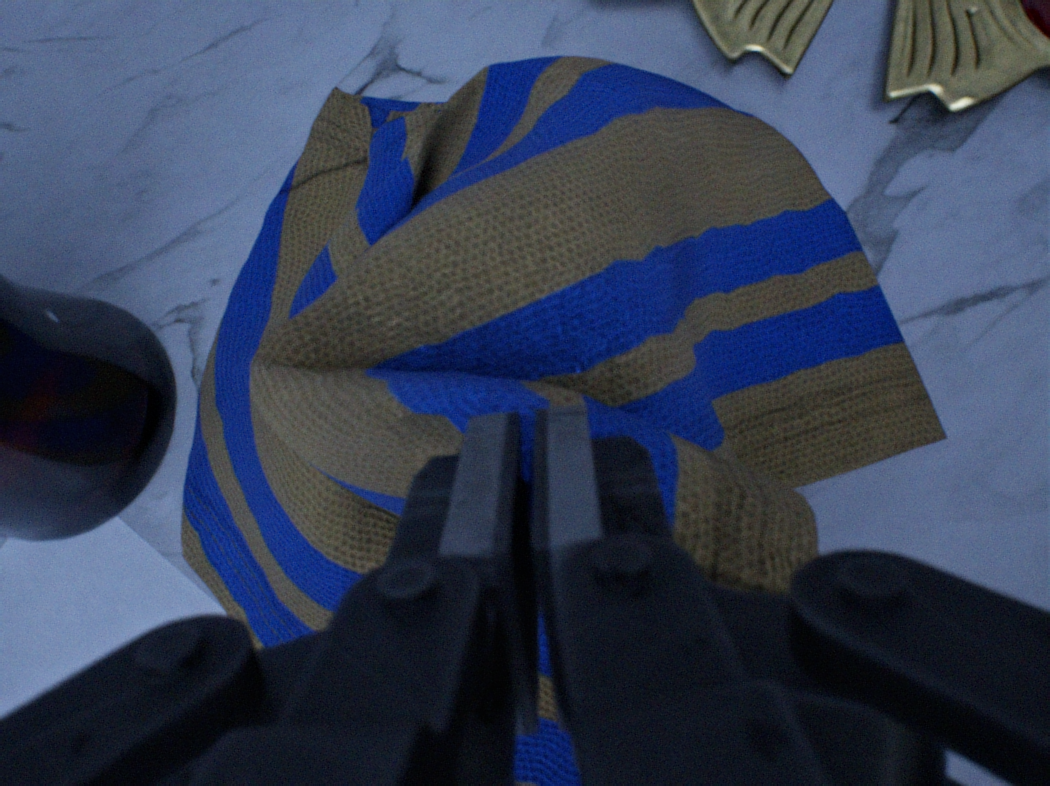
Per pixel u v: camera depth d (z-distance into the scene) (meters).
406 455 0.127
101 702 0.061
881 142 0.231
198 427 0.228
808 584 0.063
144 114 0.271
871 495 0.209
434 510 0.094
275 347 0.147
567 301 0.157
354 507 0.187
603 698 0.055
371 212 0.185
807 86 0.239
